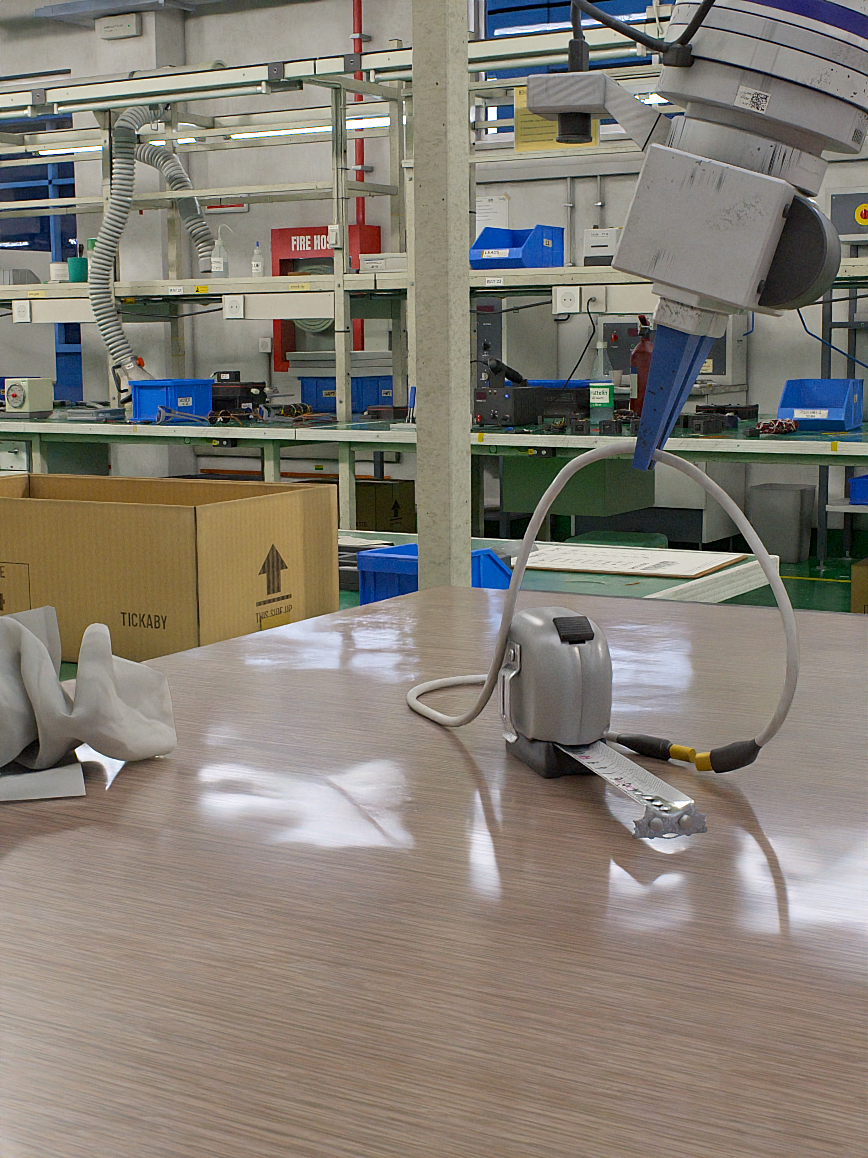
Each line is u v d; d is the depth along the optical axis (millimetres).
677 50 725
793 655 757
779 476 8531
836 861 678
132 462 10337
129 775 822
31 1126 456
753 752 782
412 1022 523
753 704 965
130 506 1535
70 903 636
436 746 873
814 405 5449
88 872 673
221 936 600
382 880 659
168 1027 521
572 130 784
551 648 799
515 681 832
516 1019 524
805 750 858
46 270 9633
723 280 725
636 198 734
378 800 773
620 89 768
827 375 7893
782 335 8434
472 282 5723
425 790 789
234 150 9995
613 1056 497
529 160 9024
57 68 10609
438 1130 452
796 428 5040
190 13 10036
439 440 1632
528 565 2204
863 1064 490
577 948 584
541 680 799
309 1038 512
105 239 6358
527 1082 480
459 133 1603
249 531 1577
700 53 724
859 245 8133
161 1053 502
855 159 8123
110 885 657
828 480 8405
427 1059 496
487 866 676
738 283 723
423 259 1616
